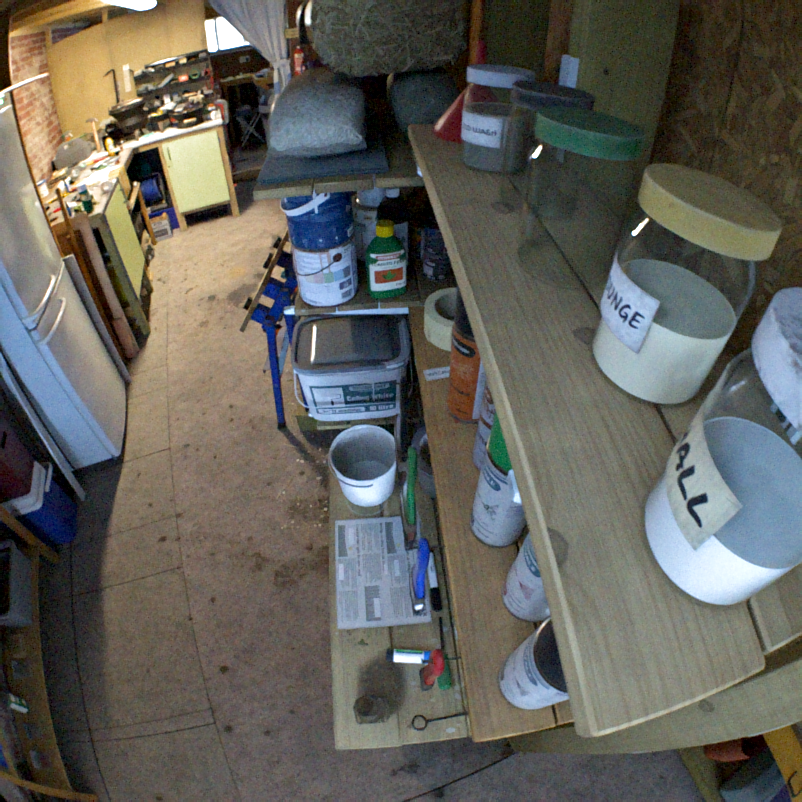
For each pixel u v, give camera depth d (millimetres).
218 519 1905
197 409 2350
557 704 373
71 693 1262
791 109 304
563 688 262
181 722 1285
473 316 277
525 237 337
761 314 424
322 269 1027
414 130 546
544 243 331
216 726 1298
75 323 1813
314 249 990
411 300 1136
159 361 2615
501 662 406
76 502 1903
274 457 2149
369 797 1160
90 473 2030
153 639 1500
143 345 2723
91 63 2757
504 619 438
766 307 414
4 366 1446
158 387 2462
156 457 2123
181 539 1823
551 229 349
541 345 249
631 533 170
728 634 136
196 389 2453
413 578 581
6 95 1083
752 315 439
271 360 1919
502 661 407
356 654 793
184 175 3489
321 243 980
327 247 992
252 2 3356
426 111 832
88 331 1978
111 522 1849
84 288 2007
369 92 1237
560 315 268
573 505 180
